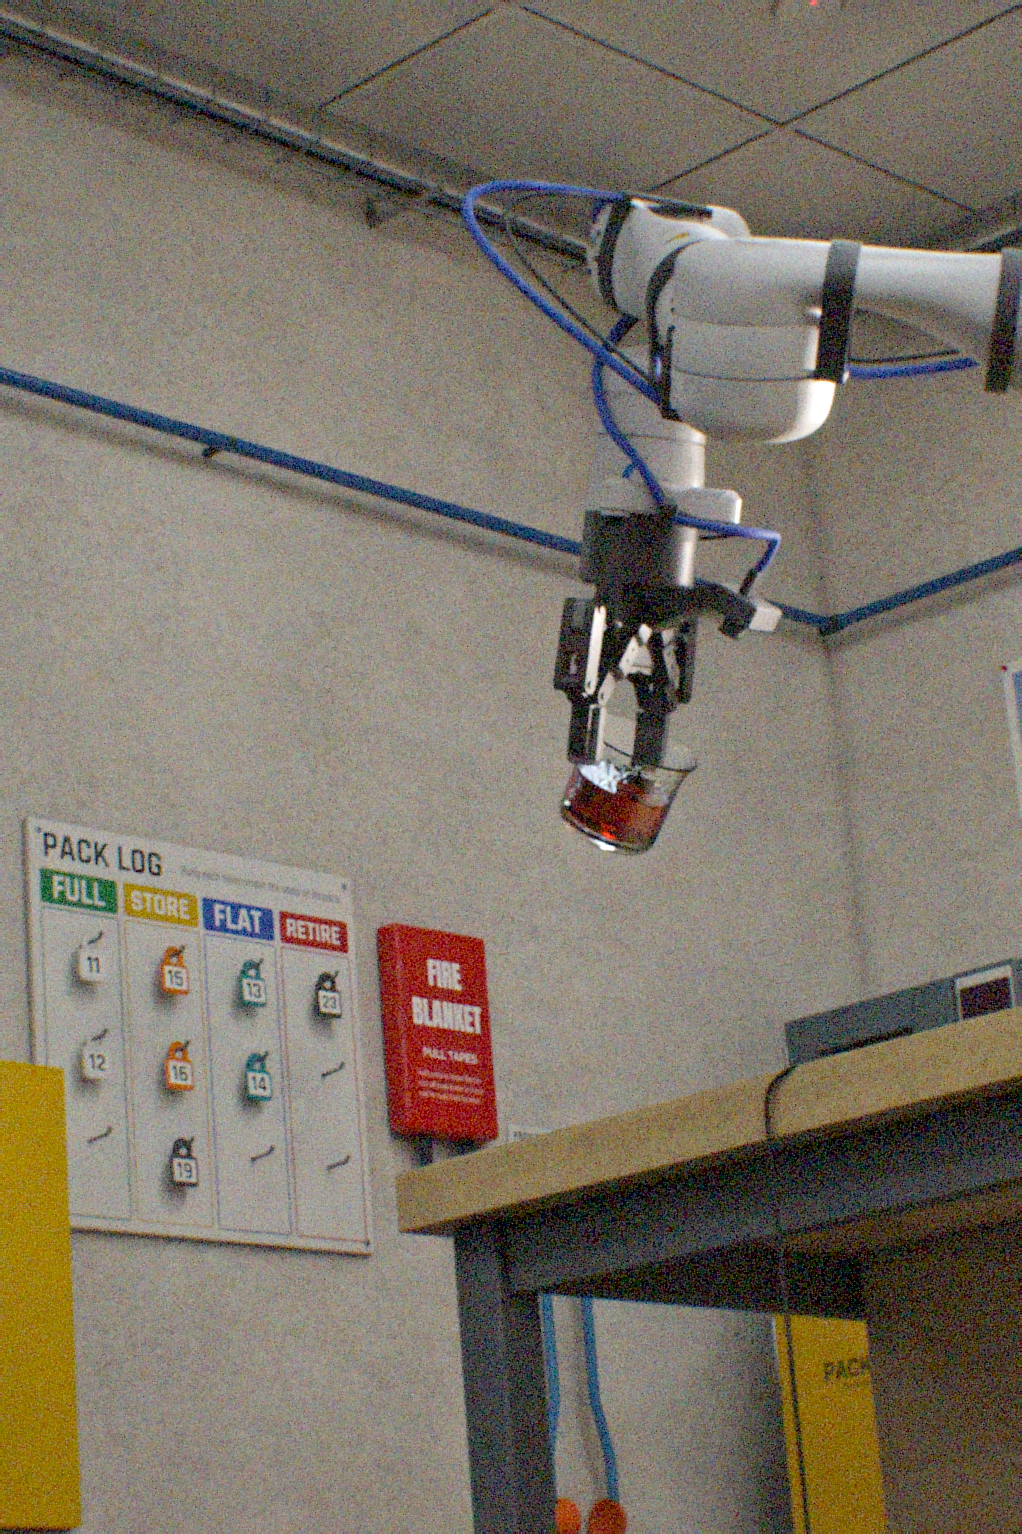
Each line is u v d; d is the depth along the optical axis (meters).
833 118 5.338
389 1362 4.653
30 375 4.649
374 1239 4.692
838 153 5.444
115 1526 4.253
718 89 5.221
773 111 5.300
